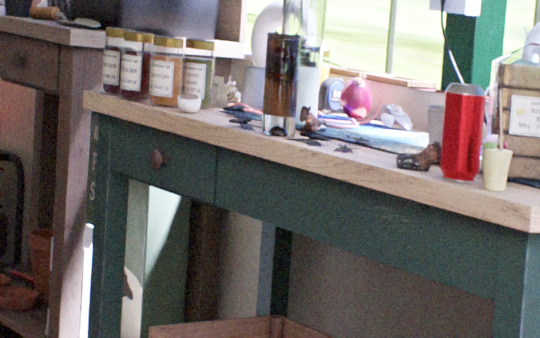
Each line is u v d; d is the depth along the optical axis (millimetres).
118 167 3030
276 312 3409
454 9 2935
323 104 3202
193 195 2776
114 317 3110
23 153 4691
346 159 2338
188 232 3641
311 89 2764
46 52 3449
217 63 3604
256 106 3095
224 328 3188
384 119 2979
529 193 2136
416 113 3085
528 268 2046
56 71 3406
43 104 4392
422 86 3149
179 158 2820
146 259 3567
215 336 3172
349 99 3130
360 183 2308
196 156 2768
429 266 2216
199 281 3653
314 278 3383
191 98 2828
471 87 2163
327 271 3342
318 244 3371
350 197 2378
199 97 2839
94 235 3109
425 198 2178
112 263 3091
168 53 3511
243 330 3226
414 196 2199
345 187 2389
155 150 2844
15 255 4615
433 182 2163
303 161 2435
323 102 3202
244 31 3612
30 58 3521
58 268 3395
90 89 3373
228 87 3221
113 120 3048
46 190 4432
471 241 2139
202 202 2799
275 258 3388
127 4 3421
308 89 2760
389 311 3157
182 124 2759
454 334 2985
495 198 2055
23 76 3553
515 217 2022
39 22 3453
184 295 3656
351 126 2868
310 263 3396
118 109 2968
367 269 3221
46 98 4396
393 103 3148
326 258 3345
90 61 3364
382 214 2310
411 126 2985
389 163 2332
